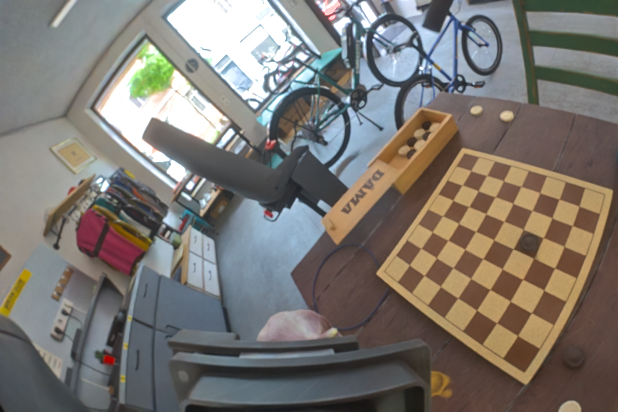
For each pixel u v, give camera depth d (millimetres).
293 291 1515
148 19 1939
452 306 311
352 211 498
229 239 2534
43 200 789
